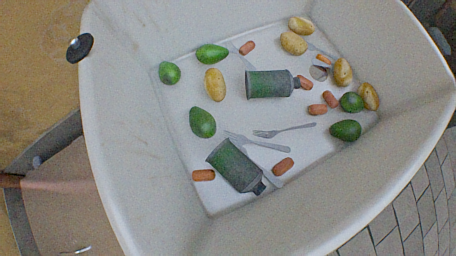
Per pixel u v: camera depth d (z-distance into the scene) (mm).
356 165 262
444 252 638
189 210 315
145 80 430
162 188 263
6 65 214
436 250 680
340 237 136
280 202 302
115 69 278
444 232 719
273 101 470
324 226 156
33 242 469
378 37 343
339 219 151
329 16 463
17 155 482
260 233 216
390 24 290
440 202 824
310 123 438
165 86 489
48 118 474
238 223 293
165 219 220
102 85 217
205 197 411
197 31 452
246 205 387
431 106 229
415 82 290
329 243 136
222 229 294
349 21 405
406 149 182
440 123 163
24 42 220
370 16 333
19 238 387
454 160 909
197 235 280
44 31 244
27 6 165
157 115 409
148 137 306
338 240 136
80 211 452
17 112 344
